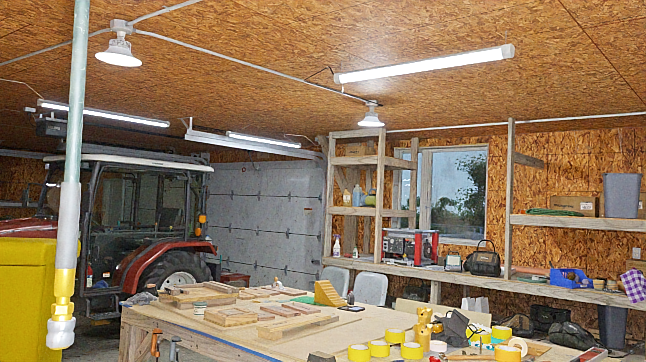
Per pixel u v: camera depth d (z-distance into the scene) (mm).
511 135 4883
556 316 5021
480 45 2848
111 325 6431
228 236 8927
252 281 8467
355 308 3190
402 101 4395
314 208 7705
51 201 5742
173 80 4008
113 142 8748
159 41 3038
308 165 7778
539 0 2228
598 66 3158
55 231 5131
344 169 7451
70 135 555
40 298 3183
